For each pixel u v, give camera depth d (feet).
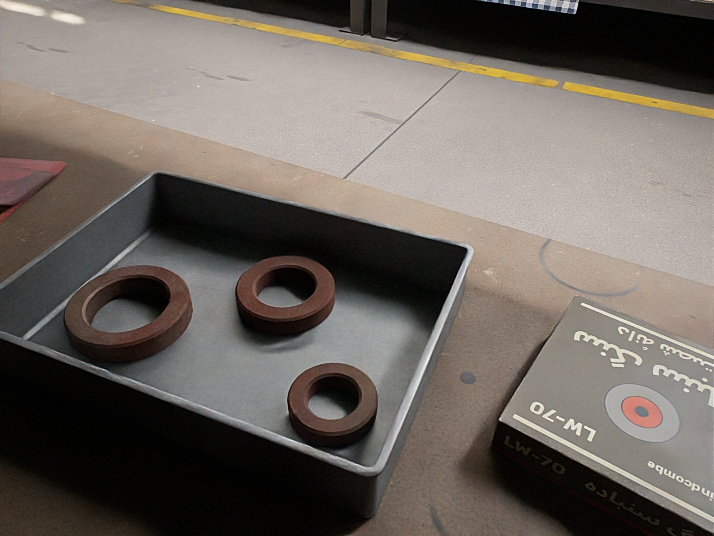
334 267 1.894
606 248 3.186
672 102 4.670
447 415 1.467
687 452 1.260
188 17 6.286
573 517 1.265
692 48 5.651
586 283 1.862
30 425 1.435
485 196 3.582
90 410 1.471
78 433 1.419
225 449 1.308
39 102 2.885
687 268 3.059
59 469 1.344
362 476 1.127
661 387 1.396
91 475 1.333
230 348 1.619
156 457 1.370
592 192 3.626
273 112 4.478
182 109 4.508
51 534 1.228
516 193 3.611
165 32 5.901
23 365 1.465
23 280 1.591
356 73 5.097
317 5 6.663
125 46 5.578
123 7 6.549
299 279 1.823
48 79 4.944
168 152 2.503
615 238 3.258
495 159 3.939
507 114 4.481
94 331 1.566
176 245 1.978
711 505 1.167
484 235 2.057
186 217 2.079
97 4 6.630
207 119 4.377
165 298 1.774
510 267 1.921
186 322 1.660
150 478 1.328
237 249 1.963
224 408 1.463
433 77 5.040
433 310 1.742
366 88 4.847
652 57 5.454
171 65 5.211
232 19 6.237
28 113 2.788
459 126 4.317
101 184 2.300
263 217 1.929
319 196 2.244
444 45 5.665
